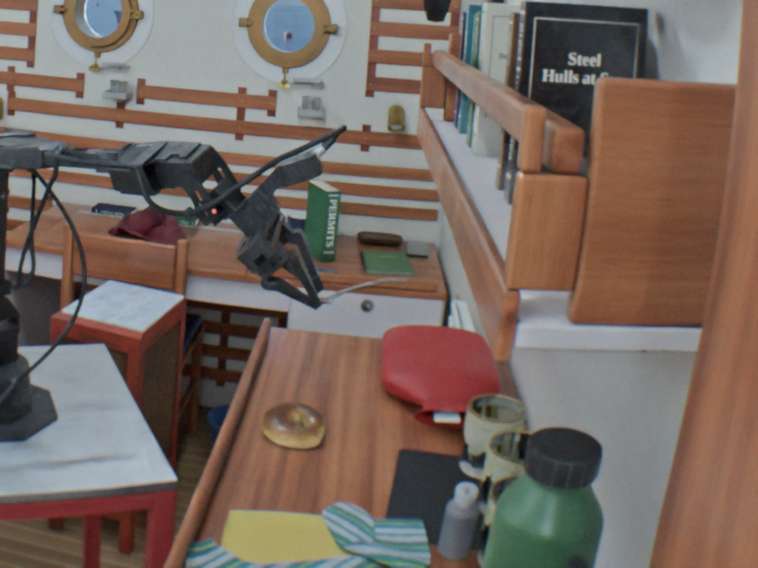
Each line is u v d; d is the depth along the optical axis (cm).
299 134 282.8
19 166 105.1
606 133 45.9
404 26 275.5
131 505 98.1
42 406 116.3
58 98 302.9
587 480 51.9
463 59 130.0
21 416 112.1
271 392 121.6
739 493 20.4
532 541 51.3
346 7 280.6
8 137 113.0
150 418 204.5
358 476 96.5
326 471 97.8
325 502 90.2
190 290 237.9
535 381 111.4
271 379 126.4
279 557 78.5
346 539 81.4
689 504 23.3
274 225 94.4
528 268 46.7
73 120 301.5
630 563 61.5
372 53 277.7
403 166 275.5
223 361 287.8
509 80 85.9
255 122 286.2
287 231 95.0
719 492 21.5
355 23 279.8
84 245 239.9
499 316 47.5
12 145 107.8
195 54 291.9
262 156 285.1
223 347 287.5
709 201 44.2
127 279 236.9
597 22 77.6
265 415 109.4
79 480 97.8
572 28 78.1
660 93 45.1
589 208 46.1
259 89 286.8
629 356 73.6
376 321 224.0
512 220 47.6
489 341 49.6
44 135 302.1
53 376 129.0
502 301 47.4
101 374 131.5
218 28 290.2
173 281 234.0
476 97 82.8
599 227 45.8
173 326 216.5
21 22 306.1
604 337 45.5
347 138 279.1
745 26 25.0
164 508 99.5
